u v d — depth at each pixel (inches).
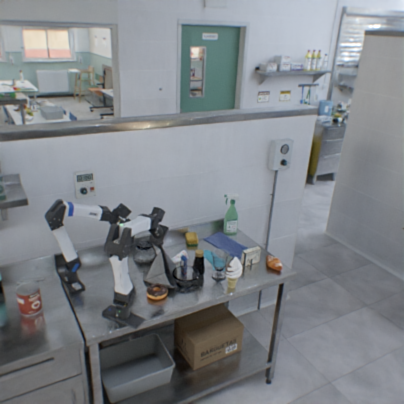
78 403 74.11
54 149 79.70
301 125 108.76
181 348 100.03
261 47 208.70
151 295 76.99
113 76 182.87
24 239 84.00
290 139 106.17
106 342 105.76
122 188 90.30
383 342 118.47
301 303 133.56
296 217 122.54
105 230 92.43
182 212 101.01
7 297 76.41
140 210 94.85
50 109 257.00
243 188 107.64
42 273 83.96
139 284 81.84
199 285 82.35
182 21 183.13
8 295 76.96
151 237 78.96
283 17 208.05
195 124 92.51
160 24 179.18
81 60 448.54
